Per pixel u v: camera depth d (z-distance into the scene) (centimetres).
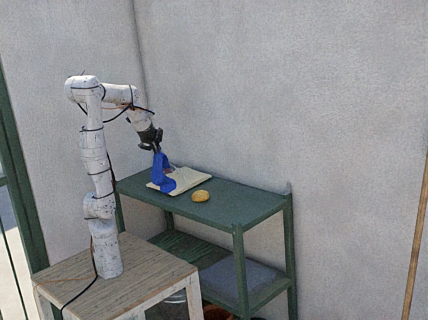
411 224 184.7
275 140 217.1
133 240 227.6
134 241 226.7
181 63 242.7
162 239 280.8
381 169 186.0
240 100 223.8
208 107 239.5
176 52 242.7
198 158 256.7
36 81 228.1
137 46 260.0
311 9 184.9
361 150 189.3
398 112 174.4
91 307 186.0
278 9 194.8
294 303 238.0
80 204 255.9
